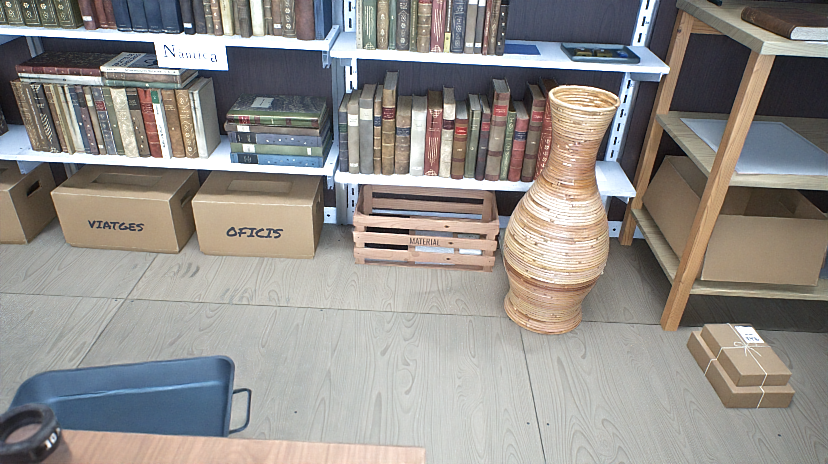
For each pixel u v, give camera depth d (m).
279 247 2.014
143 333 1.695
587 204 1.577
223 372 1.005
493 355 1.681
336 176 1.881
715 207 1.575
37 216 2.088
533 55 1.716
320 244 2.131
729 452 1.430
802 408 1.561
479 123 1.812
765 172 1.575
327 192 2.191
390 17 1.651
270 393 1.524
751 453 1.430
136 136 1.840
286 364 1.615
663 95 1.911
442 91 1.979
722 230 1.667
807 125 1.915
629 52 1.754
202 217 1.953
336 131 2.048
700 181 2.040
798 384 1.636
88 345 1.644
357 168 1.892
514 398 1.546
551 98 1.490
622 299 1.931
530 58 1.688
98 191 1.947
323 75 1.960
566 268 1.604
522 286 1.706
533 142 1.824
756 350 1.592
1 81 1.995
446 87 1.972
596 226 1.598
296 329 1.738
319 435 1.419
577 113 1.449
